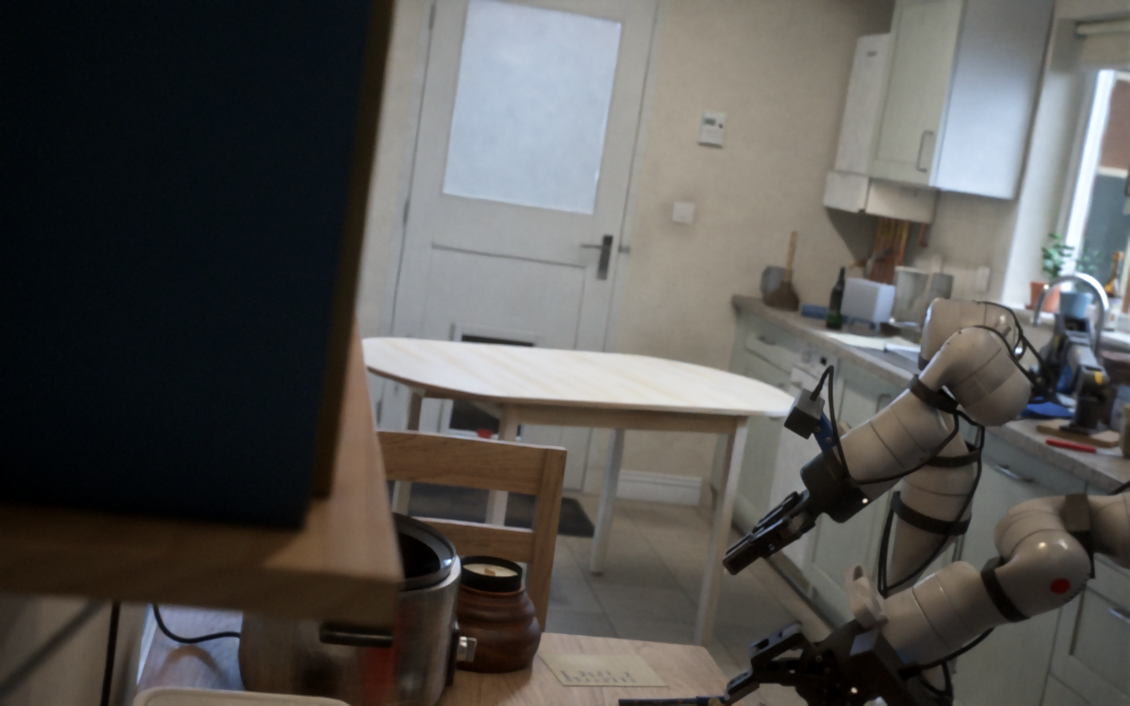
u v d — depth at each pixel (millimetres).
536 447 2286
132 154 490
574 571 4916
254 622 1637
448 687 1787
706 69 5790
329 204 504
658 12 5720
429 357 4252
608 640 2044
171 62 488
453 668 1726
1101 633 3143
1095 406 3540
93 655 1447
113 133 488
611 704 1813
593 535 5384
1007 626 3540
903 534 1883
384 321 5740
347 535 527
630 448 6000
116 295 497
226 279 503
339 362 564
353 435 687
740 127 5853
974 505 3782
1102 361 4312
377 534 534
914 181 5023
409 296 5740
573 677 1881
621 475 6001
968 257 5265
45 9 478
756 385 4676
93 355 499
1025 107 4914
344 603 487
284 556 493
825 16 5836
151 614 3940
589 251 5833
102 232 493
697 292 5937
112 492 508
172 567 475
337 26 495
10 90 481
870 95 5608
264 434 514
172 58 488
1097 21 4785
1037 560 1315
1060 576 1312
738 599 4883
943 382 1510
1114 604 3108
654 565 5131
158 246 497
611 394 4097
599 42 5716
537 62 5688
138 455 508
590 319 5880
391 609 490
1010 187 4953
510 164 5737
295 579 483
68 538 477
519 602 1879
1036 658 3378
